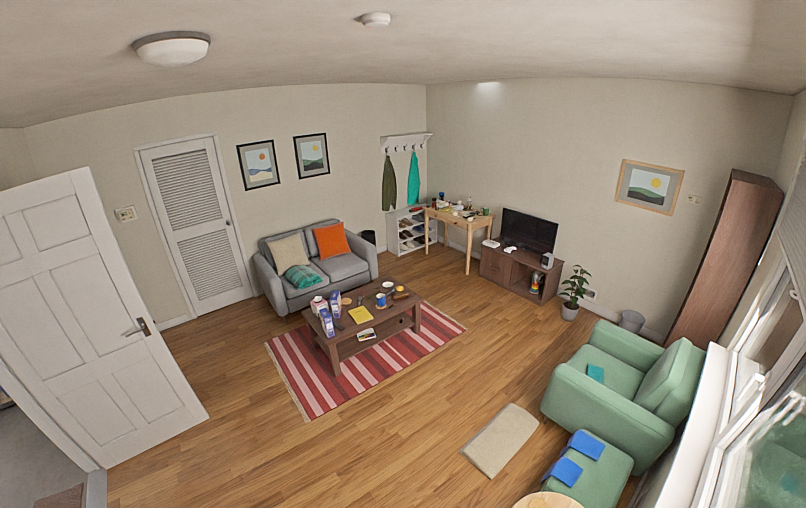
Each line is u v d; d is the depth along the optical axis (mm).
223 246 3253
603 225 2834
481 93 3476
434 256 4564
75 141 1996
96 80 1127
